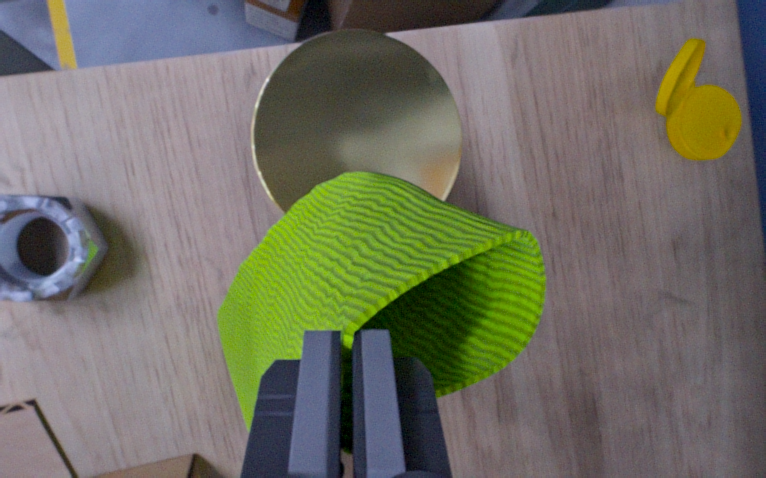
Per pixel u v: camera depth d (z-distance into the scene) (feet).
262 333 0.692
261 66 1.007
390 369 0.332
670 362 1.182
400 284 0.372
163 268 0.991
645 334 1.169
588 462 1.157
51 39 3.568
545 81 1.106
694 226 1.180
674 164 1.165
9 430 0.465
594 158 1.132
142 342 0.990
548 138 1.112
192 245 0.999
